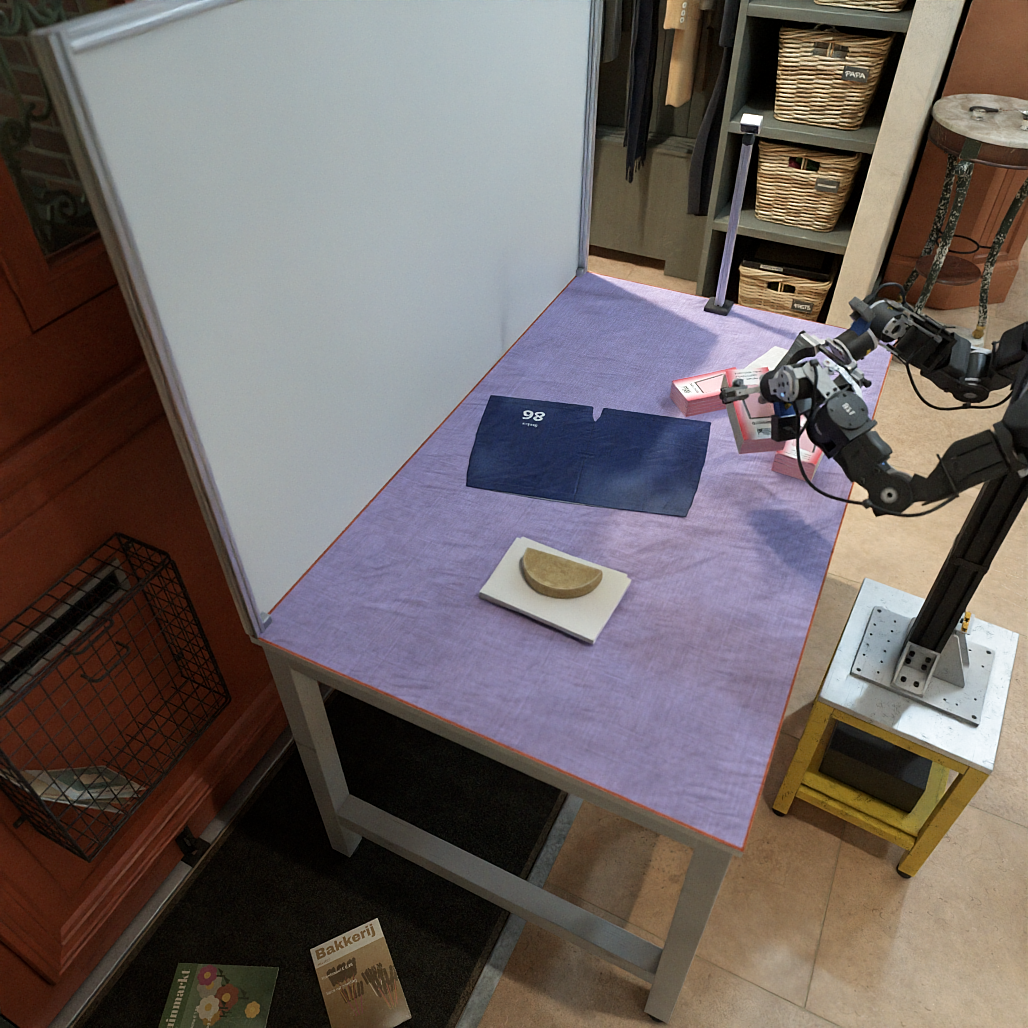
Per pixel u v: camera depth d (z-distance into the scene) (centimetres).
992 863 187.2
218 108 97.8
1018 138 270.1
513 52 156.8
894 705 162.3
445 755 207.1
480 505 157.7
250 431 120.8
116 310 127.3
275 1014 165.8
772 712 124.3
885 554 256.8
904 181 297.9
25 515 125.2
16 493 122.7
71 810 152.3
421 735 211.4
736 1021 164.9
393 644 134.0
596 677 129.1
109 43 83.1
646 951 153.4
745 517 154.7
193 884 184.7
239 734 192.9
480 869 164.7
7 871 143.5
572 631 133.1
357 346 139.1
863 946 174.8
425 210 145.5
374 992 168.3
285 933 176.9
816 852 189.4
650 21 308.9
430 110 137.7
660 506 156.7
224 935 176.8
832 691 164.8
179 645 160.0
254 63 100.7
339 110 117.2
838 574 250.9
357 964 172.1
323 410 135.8
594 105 194.5
